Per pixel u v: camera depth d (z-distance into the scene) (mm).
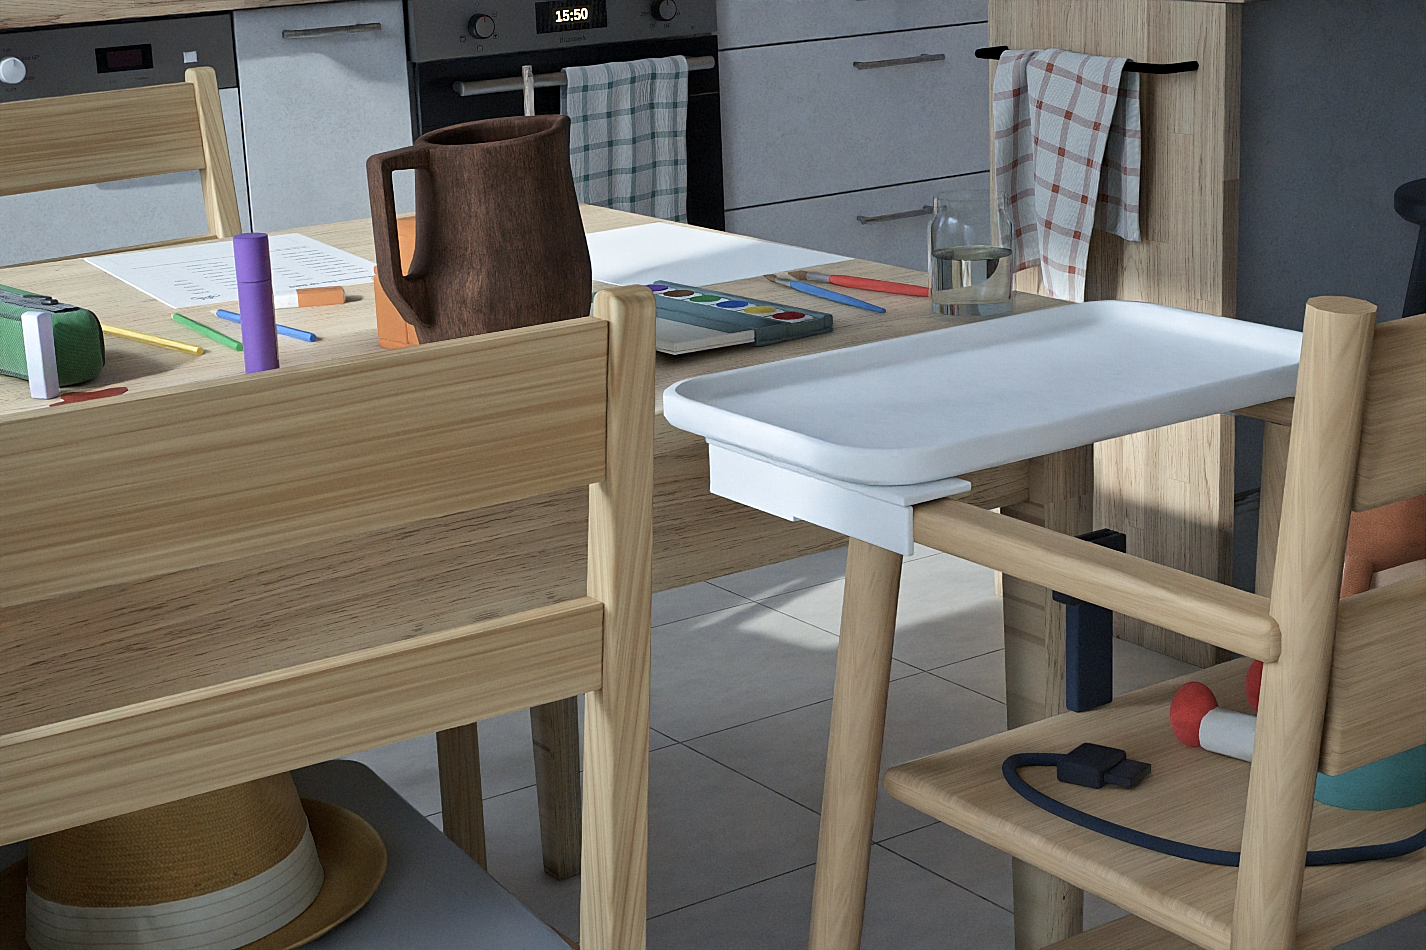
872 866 2683
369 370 1264
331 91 3900
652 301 1346
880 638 1449
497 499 1336
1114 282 3248
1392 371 1151
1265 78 3272
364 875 1611
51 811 1244
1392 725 1223
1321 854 1331
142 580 1472
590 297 1706
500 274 1650
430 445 1300
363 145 3951
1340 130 3376
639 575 1400
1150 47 3113
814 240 4510
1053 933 1975
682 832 2794
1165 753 1499
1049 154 3179
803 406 1569
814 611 3543
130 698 1483
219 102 2730
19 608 1431
